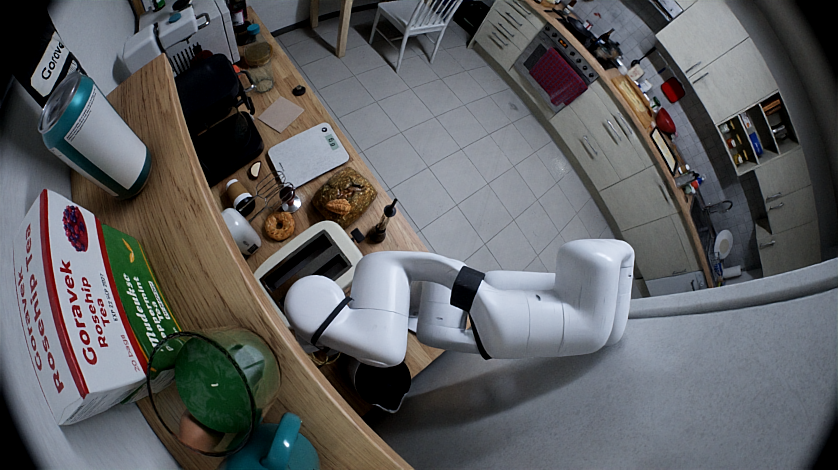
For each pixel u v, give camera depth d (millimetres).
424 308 519
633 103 1573
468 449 401
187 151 211
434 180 1946
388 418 689
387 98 1988
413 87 2084
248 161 734
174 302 184
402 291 333
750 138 956
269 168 765
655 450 176
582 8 1653
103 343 77
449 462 393
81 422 59
